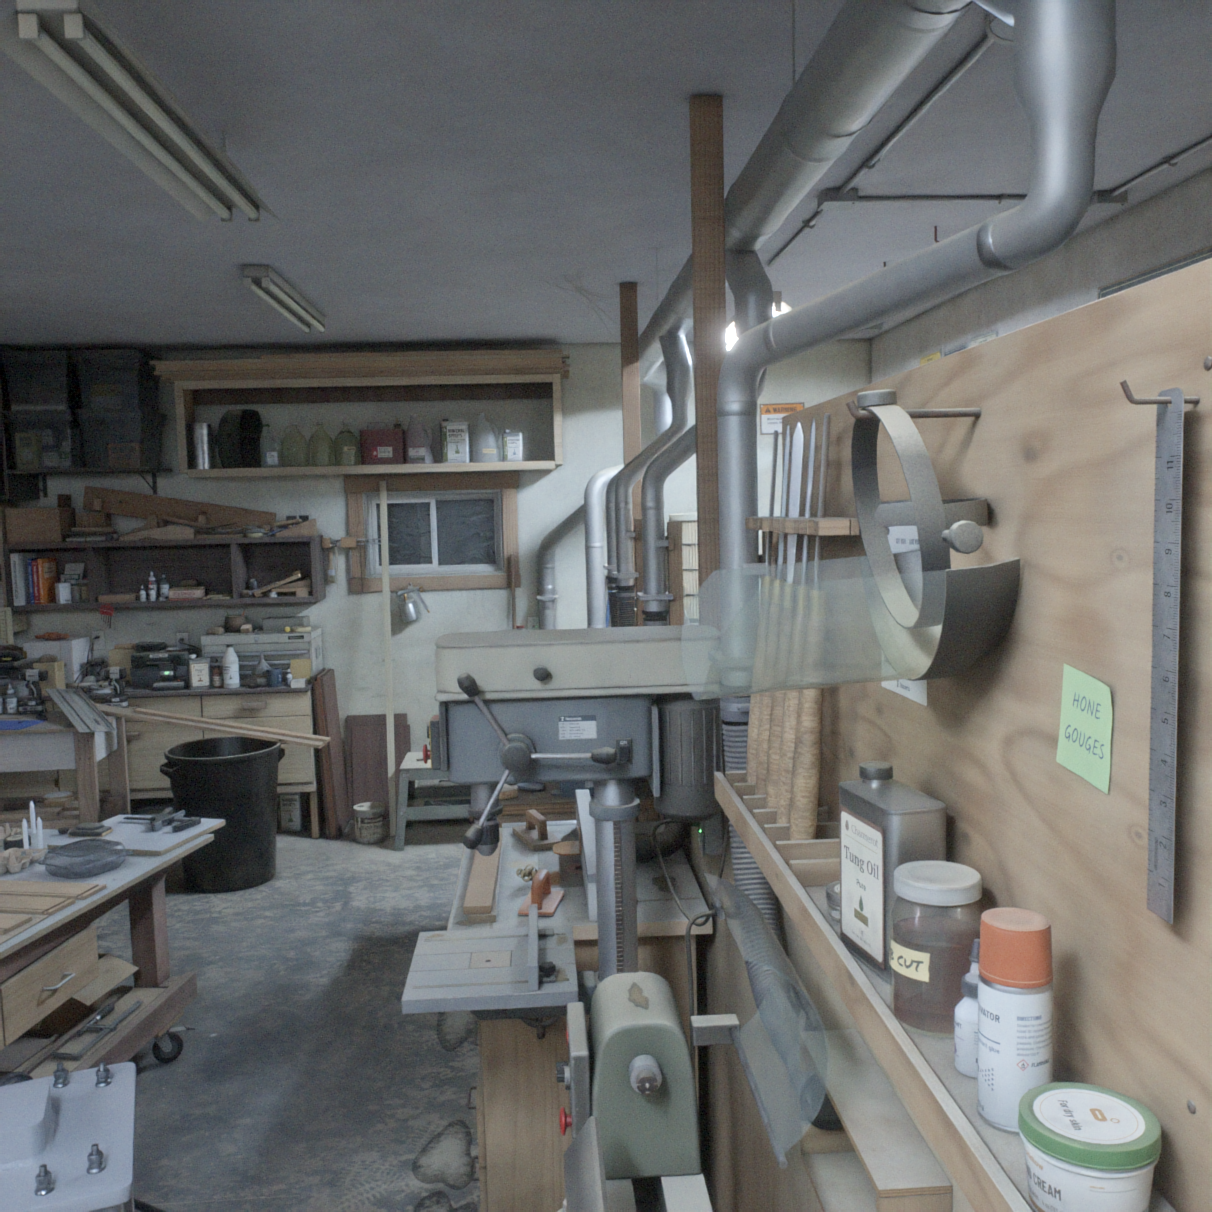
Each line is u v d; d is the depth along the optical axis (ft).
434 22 7.468
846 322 5.023
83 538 21.306
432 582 22.494
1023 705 3.033
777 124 7.264
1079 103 3.834
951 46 8.086
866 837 3.572
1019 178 11.497
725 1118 8.530
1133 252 12.760
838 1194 4.521
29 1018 10.177
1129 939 2.518
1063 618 2.786
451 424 21.512
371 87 8.581
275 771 18.858
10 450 20.752
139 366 21.830
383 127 9.481
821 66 6.204
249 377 21.065
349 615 22.508
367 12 7.292
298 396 22.004
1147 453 2.382
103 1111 6.326
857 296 4.884
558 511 22.584
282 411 22.074
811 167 7.404
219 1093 11.986
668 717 7.048
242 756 18.129
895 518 3.536
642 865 9.849
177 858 12.319
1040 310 15.121
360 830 20.882
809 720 4.680
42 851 12.192
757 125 9.674
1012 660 3.094
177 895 18.297
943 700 3.633
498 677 6.792
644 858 9.745
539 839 10.486
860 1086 4.321
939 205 12.478
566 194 11.655
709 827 8.167
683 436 10.019
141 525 22.099
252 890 18.447
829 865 4.383
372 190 11.328
